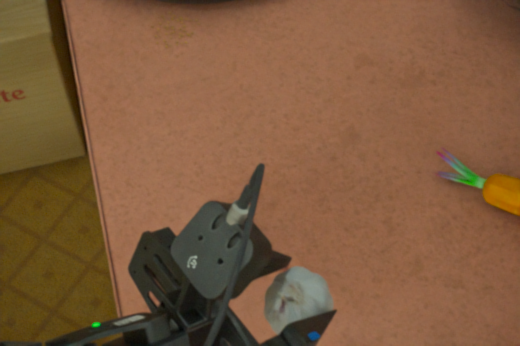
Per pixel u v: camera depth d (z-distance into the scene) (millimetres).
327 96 1178
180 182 1129
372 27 1226
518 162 1120
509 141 1134
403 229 1085
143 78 1204
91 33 1244
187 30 1239
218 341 765
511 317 1028
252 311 1045
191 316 734
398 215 1094
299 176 1125
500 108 1157
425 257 1067
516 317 1028
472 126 1147
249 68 1204
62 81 1919
